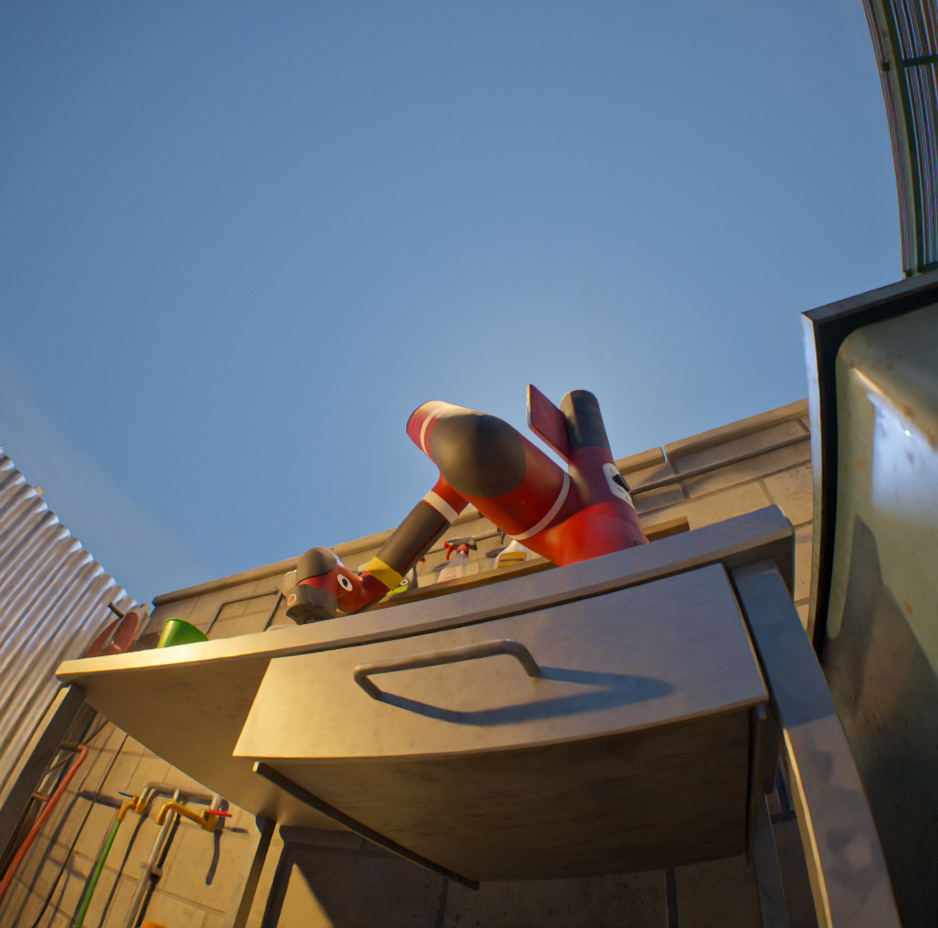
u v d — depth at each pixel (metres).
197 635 0.714
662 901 0.567
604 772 0.322
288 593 0.916
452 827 0.438
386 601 1.160
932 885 0.191
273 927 0.748
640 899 0.585
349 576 1.043
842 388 0.283
